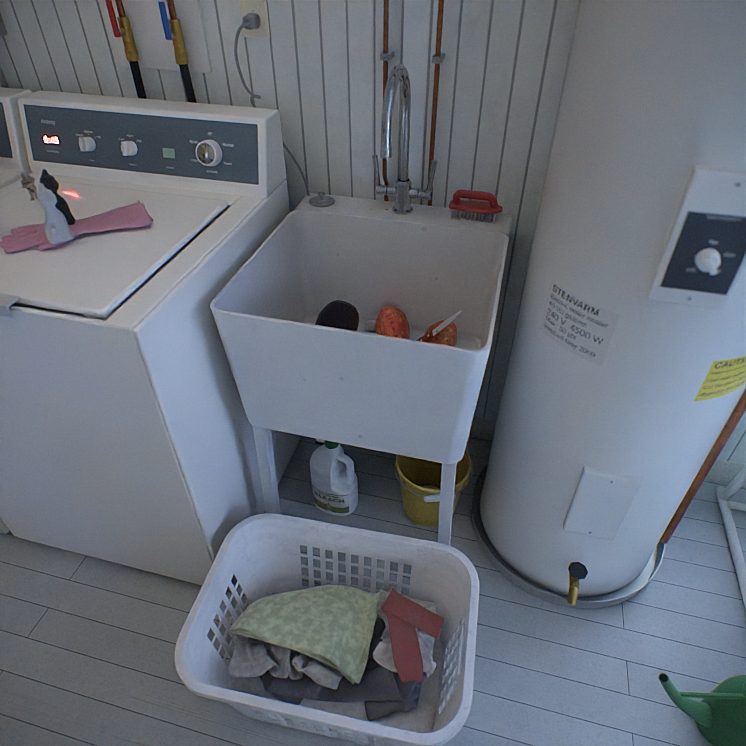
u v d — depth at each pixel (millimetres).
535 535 1448
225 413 1343
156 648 1438
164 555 1477
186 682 1116
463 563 1318
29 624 1485
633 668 1403
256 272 1285
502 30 1216
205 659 1255
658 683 1377
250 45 1367
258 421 1305
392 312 1472
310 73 1372
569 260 1019
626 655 1427
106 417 1145
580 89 898
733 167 785
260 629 1286
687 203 819
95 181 1458
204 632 1252
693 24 719
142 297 1035
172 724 1306
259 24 1322
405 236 1425
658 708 1334
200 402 1215
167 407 1090
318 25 1301
